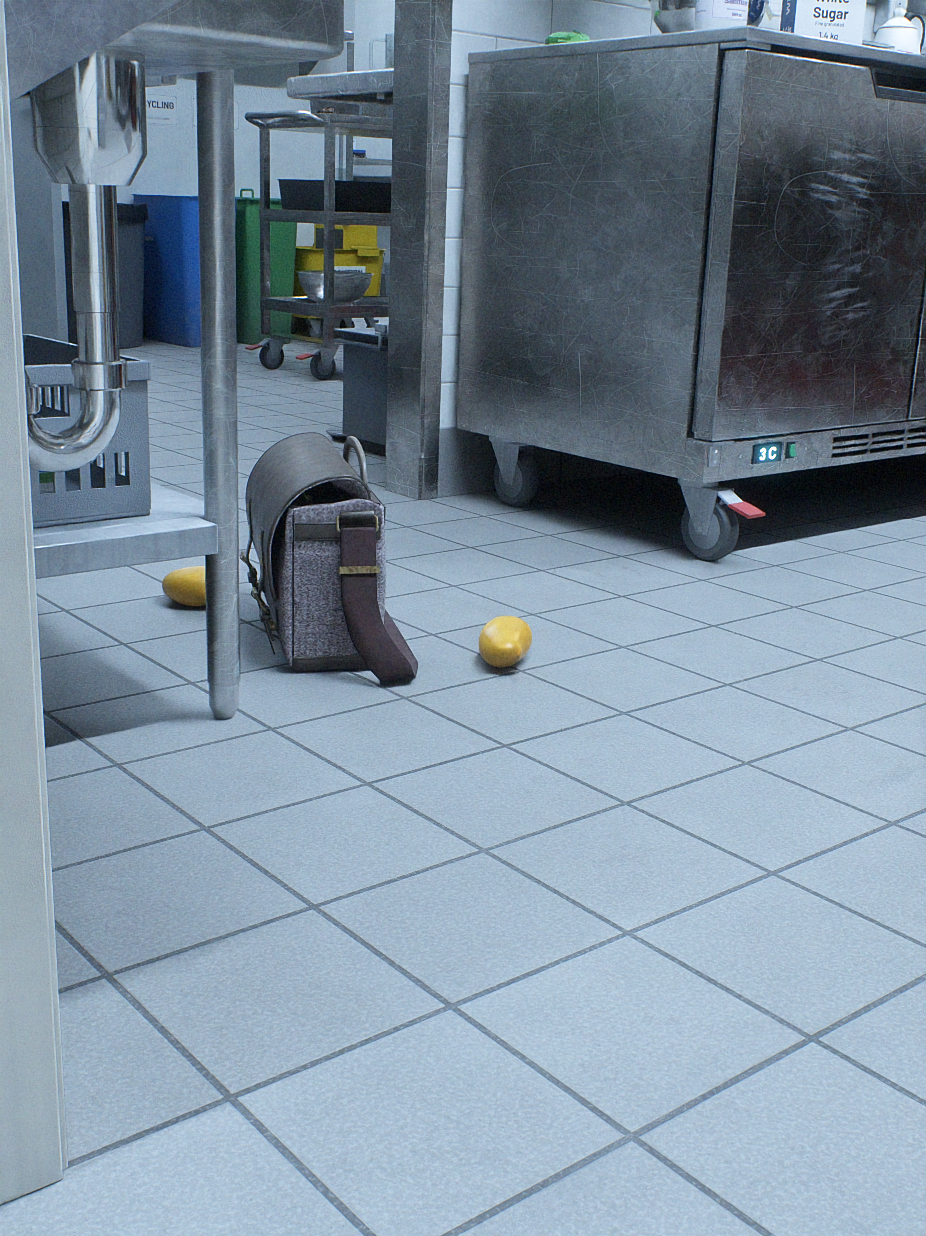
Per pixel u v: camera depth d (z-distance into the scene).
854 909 1.281
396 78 2.836
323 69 6.516
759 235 2.378
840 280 2.548
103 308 1.134
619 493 3.155
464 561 2.493
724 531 2.509
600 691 1.840
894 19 2.868
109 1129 0.941
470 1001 1.109
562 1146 0.941
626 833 1.421
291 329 6.546
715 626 2.153
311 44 1.015
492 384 2.864
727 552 2.535
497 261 2.793
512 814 1.455
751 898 1.294
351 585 1.806
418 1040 1.054
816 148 2.416
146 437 1.599
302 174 6.582
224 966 1.146
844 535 2.815
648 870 1.342
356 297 5.087
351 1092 0.989
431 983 1.132
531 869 1.335
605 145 2.517
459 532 2.716
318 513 1.806
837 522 2.935
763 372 2.474
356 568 1.804
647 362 2.519
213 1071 1.007
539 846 1.384
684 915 1.258
